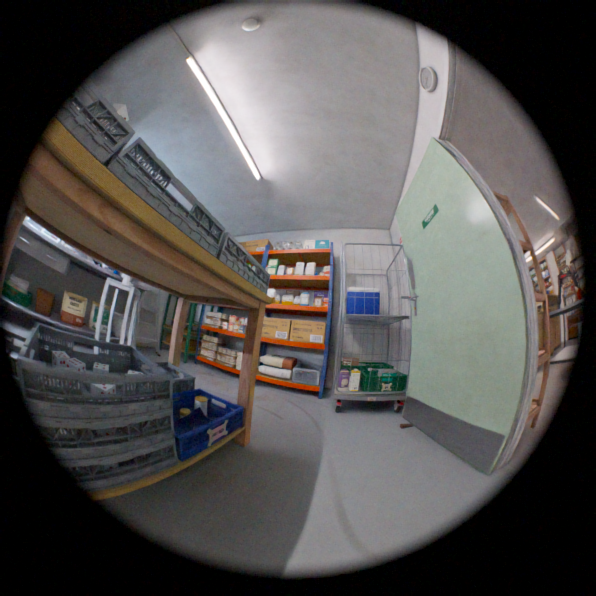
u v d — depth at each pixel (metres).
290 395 1.537
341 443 0.659
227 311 2.683
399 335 1.859
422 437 0.516
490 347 0.331
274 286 2.561
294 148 1.374
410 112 0.642
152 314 2.065
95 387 0.132
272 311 2.433
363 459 0.475
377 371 1.394
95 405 0.095
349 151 1.301
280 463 0.476
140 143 0.155
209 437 0.385
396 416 0.911
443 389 0.569
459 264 0.617
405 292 1.794
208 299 0.901
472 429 0.228
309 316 2.294
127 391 0.188
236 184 1.925
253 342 0.737
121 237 0.203
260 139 1.275
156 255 0.284
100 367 0.207
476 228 0.451
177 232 0.312
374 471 0.362
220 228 0.481
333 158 1.431
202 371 1.765
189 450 0.280
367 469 0.389
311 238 2.712
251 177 1.809
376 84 0.509
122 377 0.182
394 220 2.086
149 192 0.226
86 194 0.095
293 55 0.372
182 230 0.338
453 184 0.549
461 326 0.566
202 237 0.414
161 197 0.260
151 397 0.264
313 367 2.042
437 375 0.667
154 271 0.542
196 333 2.199
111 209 0.158
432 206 0.824
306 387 1.565
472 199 0.431
